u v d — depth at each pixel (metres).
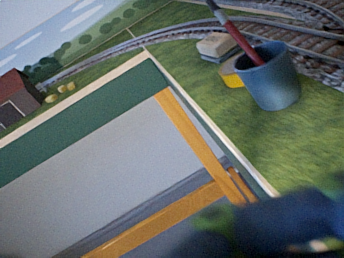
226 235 0.088
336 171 0.089
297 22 0.444
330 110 0.273
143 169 1.451
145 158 1.429
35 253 1.521
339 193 0.078
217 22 0.635
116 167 1.416
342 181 0.081
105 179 1.430
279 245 0.084
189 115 1.385
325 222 0.080
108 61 0.862
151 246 1.454
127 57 0.791
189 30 0.680
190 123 0.893
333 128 0.255
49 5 1.089
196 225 0.091
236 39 0.317
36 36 1.095
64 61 1.150
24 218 1.425
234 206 0.094
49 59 1.136
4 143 0.781
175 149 1.443
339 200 0.076
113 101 0.796
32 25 1.103
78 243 1.540
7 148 0.788
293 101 0.305
